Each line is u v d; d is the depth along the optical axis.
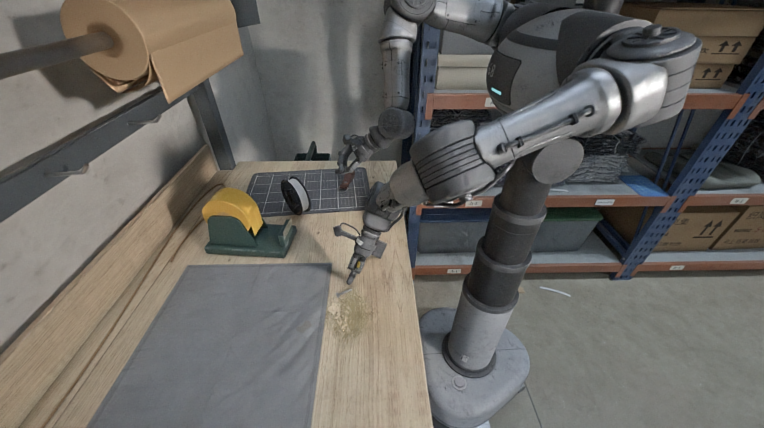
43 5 0.514
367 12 1.350
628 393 1.257
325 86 1.533
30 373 0.456
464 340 0.965
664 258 1.689
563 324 1.502
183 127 0.892
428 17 0.602
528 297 1.626
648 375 1.314
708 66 1.111
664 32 0.337
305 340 0.548
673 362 1.359
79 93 0.576
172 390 0.480
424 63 1.036
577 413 1.197
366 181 0.965
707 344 1.428
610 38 0.376
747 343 1.434
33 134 0.497
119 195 0.664
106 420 0.447
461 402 0.975
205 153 0.941
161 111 0.701
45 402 0.466
